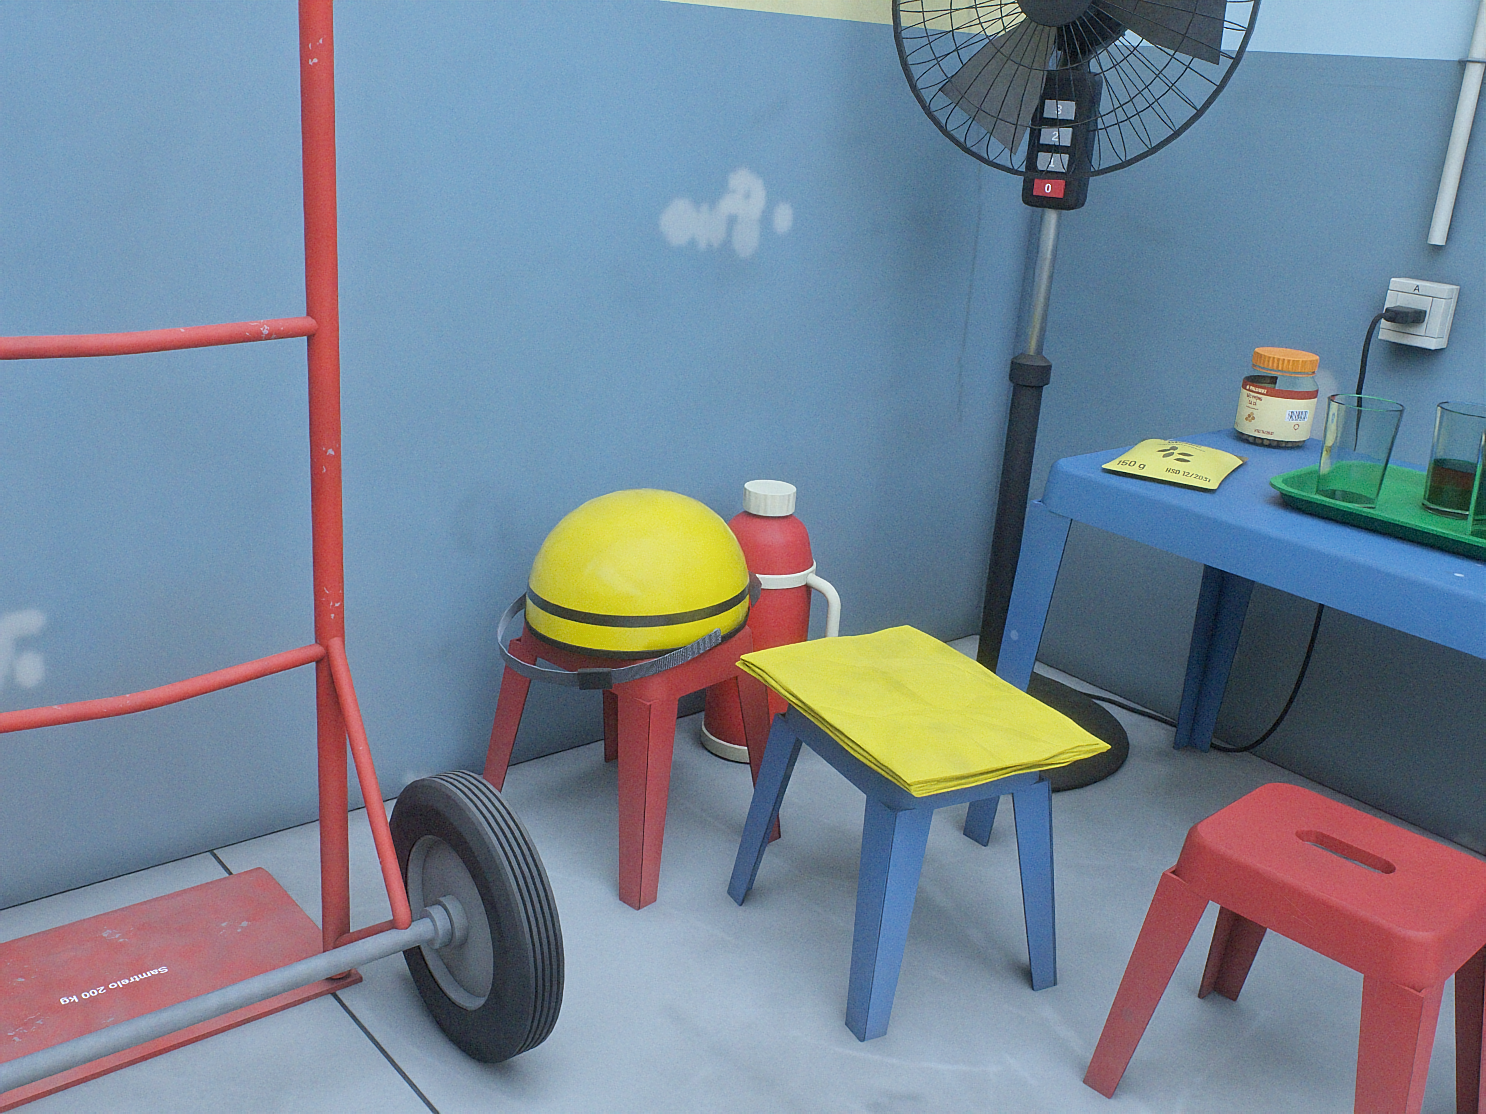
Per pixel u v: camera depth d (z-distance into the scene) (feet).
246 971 4.436
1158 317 6.489
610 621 4.780
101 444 4.460
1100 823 5.756
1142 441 5.368
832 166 6.038
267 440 4.801
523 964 3.785
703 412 5.981
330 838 4.240
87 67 4.126
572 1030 4.310
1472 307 5.440
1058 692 6.701
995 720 4.426
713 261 5.782
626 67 5.262
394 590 5.283
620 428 5.729
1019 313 7.087
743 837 4.989
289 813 5.276
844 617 6.927
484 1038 3.993
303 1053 4.129
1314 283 5.902
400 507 5.198
